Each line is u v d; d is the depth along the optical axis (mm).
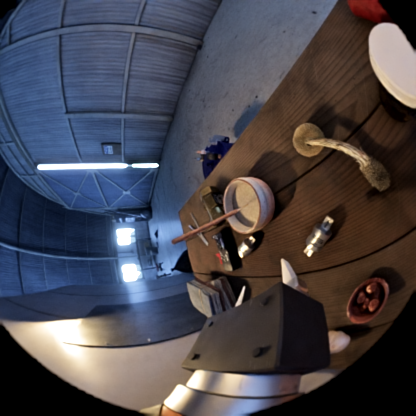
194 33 1632
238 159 326
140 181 4719
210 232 439
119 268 6012
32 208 2998
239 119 1224
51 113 1840
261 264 250
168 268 3969
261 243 258
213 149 903
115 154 3418
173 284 1724
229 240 345
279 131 225
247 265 286
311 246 142
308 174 180
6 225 1508
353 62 81
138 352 259
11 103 1040
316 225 148
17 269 1294
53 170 2829
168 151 3344
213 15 1392
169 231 3486
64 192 3936
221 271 378
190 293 377
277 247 222
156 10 1172
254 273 263
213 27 1453
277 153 232
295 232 193
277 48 742
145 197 5928
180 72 2210
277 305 51
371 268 64
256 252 267
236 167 333
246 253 266
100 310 696
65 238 4181
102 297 1106
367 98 82
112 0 794
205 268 468
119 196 5267
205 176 1019
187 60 2044
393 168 61
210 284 362
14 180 2232
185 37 1608
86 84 1787
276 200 234
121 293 1362
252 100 1063
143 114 2701
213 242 422
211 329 72
